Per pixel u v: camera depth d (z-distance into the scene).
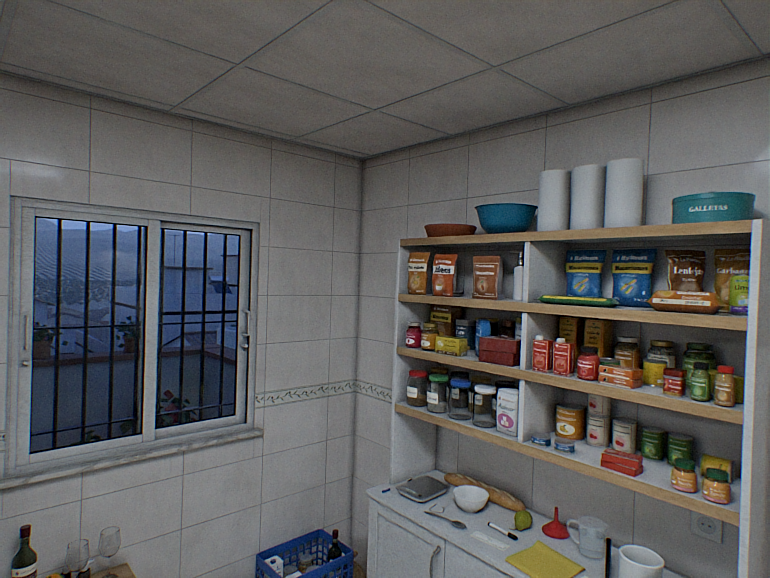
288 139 2.553
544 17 1.302
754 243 1.258
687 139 1.644
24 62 1.715
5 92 1.817
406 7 1.273
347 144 2.610
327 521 2.845
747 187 1.522
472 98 1.892
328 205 2.771
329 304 2.799
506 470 2.151
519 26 1.350
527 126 2.094
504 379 2.164
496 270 1.894
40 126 1.887
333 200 2.792
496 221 1.901
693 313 1.400
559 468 1.967
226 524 2.438
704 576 1.597
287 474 2.657
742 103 1.535
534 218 2.063
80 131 1.973
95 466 2.007
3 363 1.840
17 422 1.890
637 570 1.453
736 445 1.535
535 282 1.781
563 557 1.684
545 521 1.960
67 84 1.903
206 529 2.372
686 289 1.521
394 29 1.388
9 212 1.835
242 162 2.424
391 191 2.730
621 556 1.496
